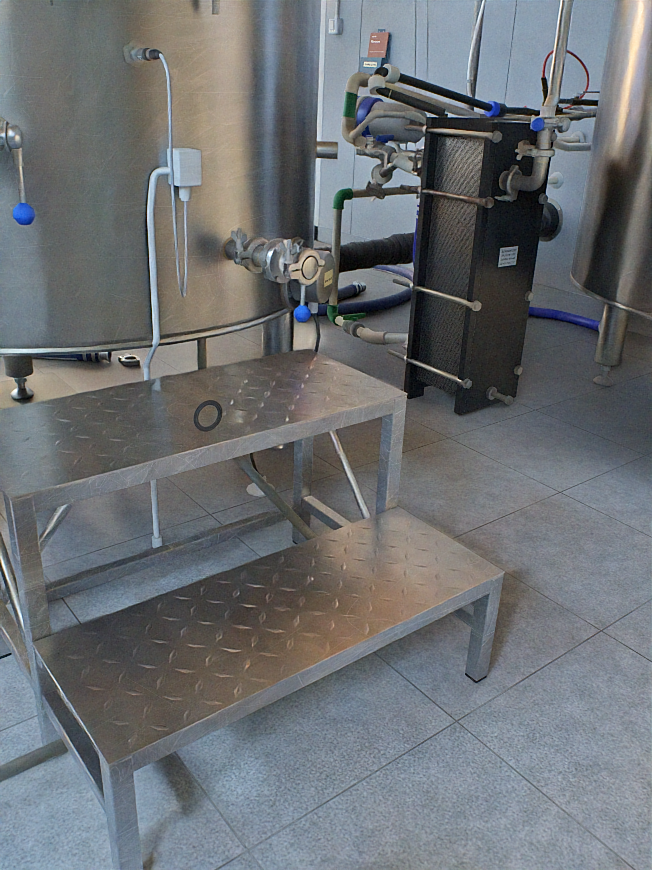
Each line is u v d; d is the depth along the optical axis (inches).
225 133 54.74
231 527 62.10
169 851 40.28
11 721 47.92
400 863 40.20
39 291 52.64
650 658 55.83
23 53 46.71
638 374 113.37
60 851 39.98
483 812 43.29
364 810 43.11
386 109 100.42
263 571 48.65
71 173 50.16
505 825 42.56
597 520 73.79
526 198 87.22
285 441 48.08
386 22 163.08
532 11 135.28
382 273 167.44
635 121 75.78
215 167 55.05
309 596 46.48
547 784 45.23
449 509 74.59
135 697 38.29
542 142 78.59
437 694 51.69
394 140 102.68
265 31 54.90
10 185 49.59
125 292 54.54
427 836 41.74
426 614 46.03
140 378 103.41
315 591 46.90
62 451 42.99
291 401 51.12
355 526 54.07
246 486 77.13
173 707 37.79
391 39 163.06
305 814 42.71
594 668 54.63
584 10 127.61
